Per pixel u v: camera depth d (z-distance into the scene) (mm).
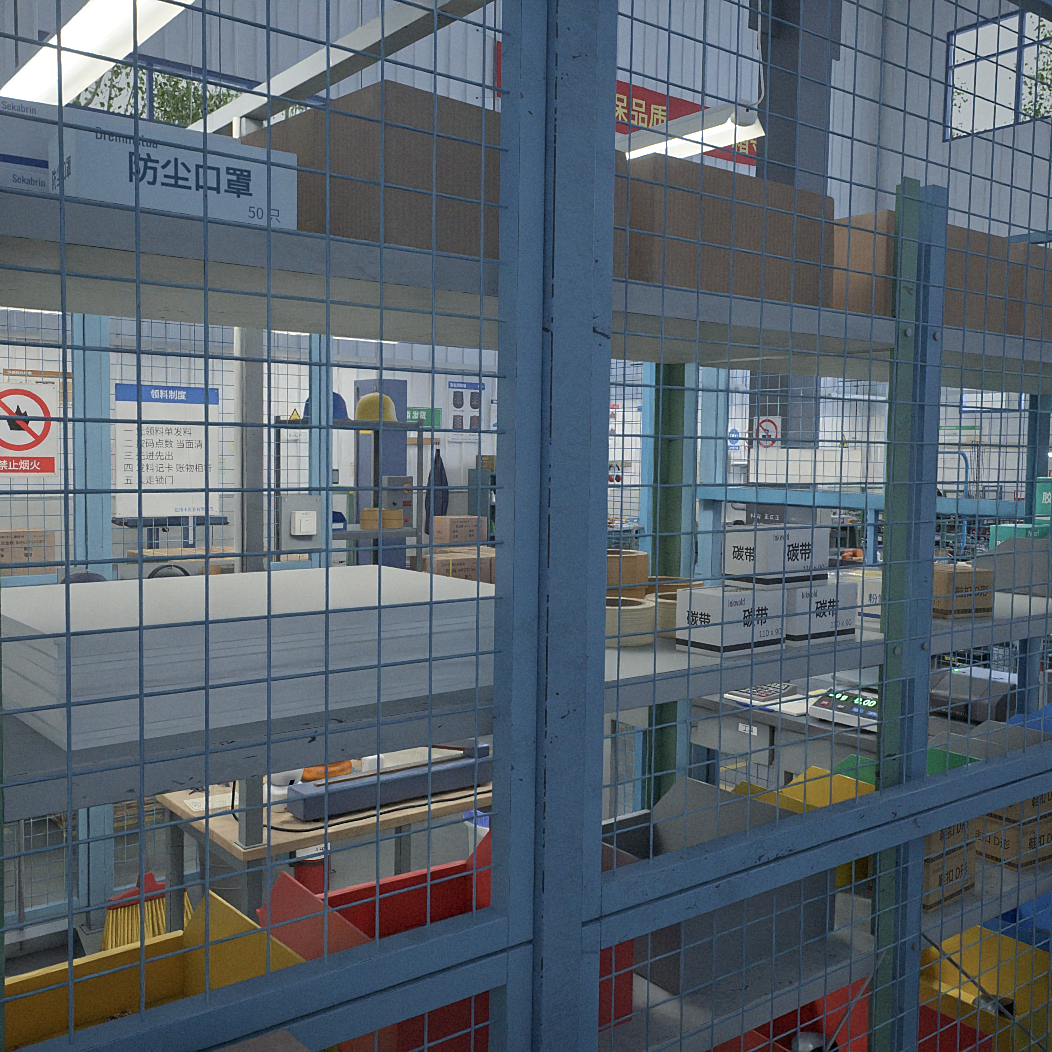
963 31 14233
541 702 1025
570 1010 1061
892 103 15022
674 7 12658
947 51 14397
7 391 3506
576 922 1059
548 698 1021
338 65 1929
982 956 2237
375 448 6094
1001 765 1551
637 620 1376
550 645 1019
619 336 1390
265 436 9887
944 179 14451
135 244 790
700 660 1291
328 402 889
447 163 1104
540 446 1012
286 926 1331
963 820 1498
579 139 1005
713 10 13047
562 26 986
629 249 1327
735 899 1216
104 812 3756
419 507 5766
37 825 4792
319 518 4182
